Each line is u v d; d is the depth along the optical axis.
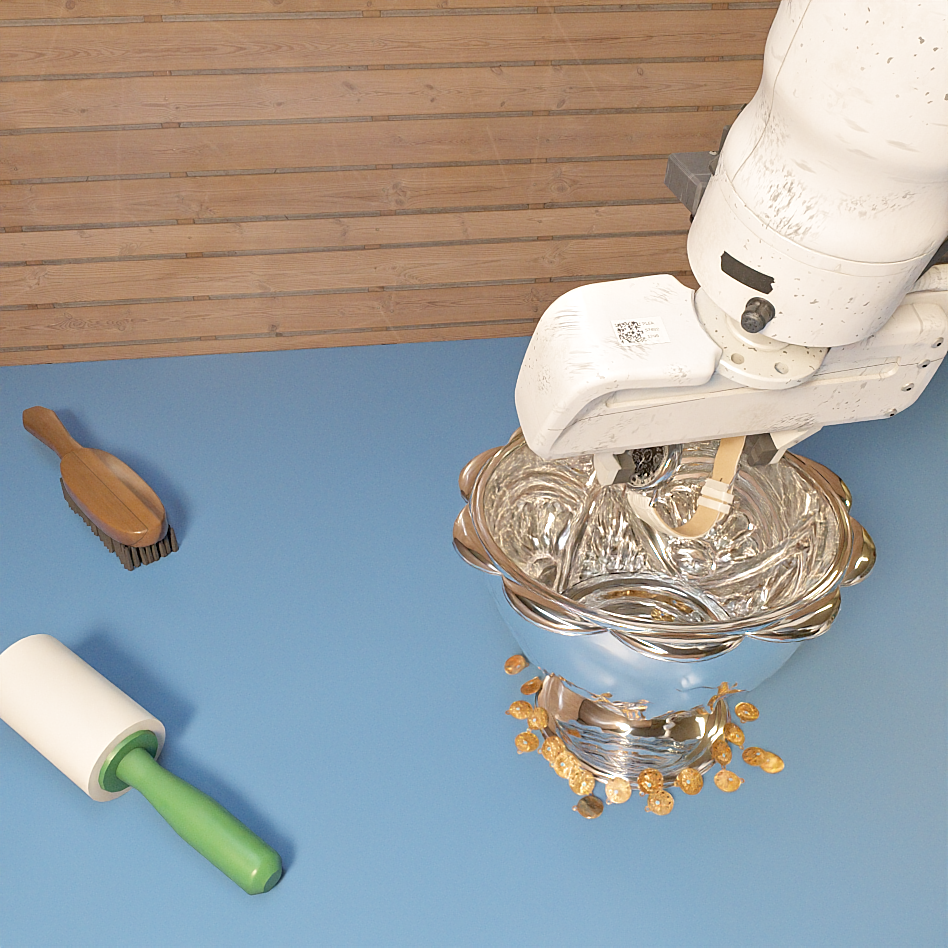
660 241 1.087
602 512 0.673
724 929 0.528
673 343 0.411
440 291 1.087
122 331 1.067
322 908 0.539
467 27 0.942
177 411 0.989
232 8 0.908
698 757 0.613
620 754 0.613
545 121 1.000
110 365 1.072
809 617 0.482
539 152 1.017
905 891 0.546
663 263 1.102
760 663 0.512
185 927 0.530
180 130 0.961
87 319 1.055
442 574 0.775
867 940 0.523
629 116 1.008
